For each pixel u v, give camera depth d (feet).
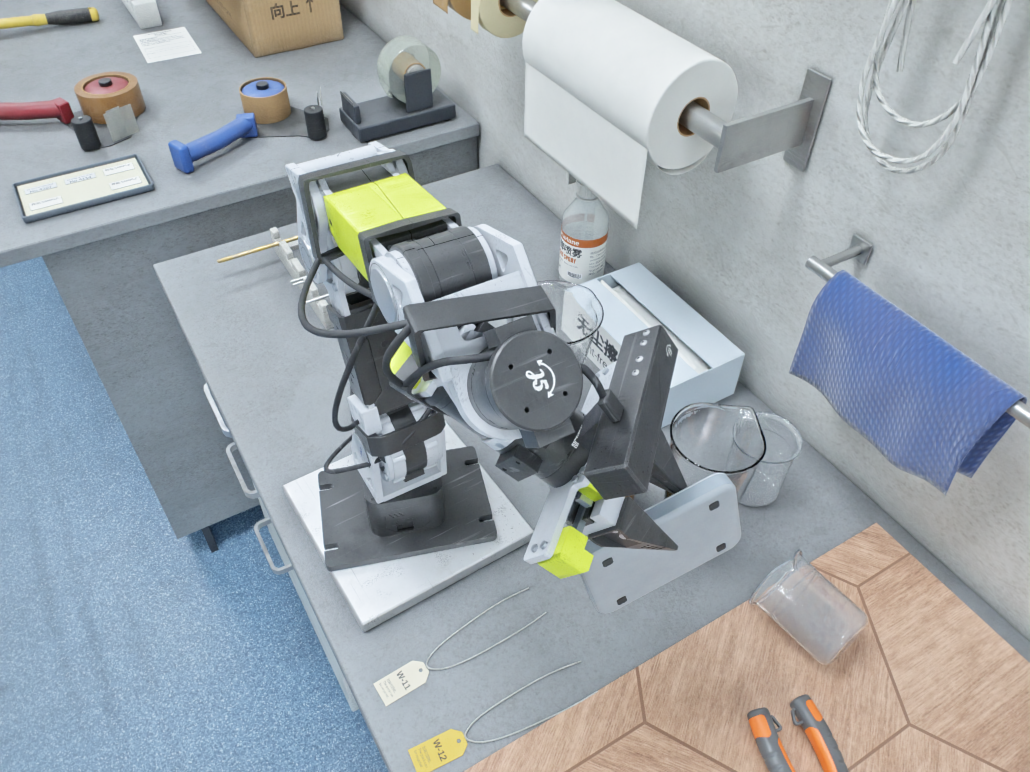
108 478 6.391
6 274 8.187
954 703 2.525
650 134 2.666
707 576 2.835
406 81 4.513
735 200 3.156
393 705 2.499
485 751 2.406
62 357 7.350
